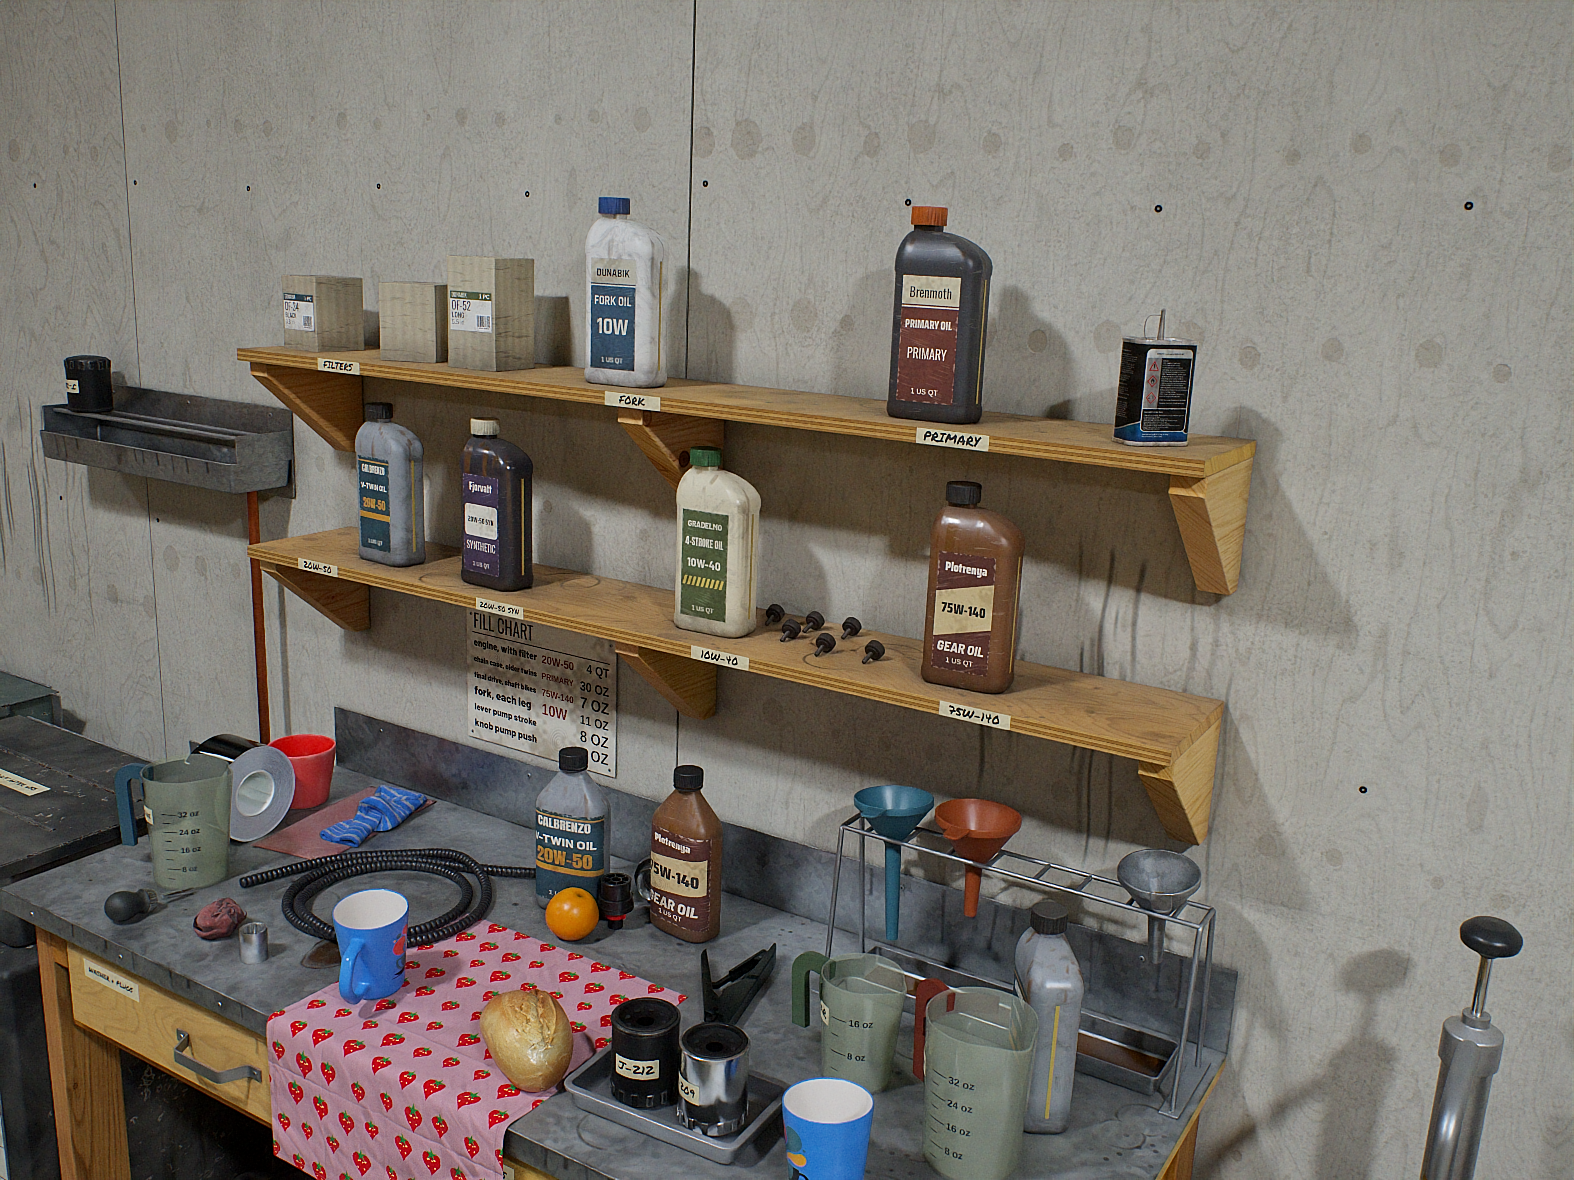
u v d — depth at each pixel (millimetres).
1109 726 1507
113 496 2666
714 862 1875
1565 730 1434
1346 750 1553
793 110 1762
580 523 2070
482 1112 1510
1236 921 1657
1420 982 1558
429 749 2325
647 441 1781
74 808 2220
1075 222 1601
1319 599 1538
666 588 2009
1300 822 1595
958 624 1593
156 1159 2325
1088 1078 1626
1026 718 1521
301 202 2250
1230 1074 1697
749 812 2007
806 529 1868
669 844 1882
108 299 2561
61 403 2698
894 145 1699
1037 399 1665
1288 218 1481
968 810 1737
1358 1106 1622
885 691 1607
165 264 2457
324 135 2196
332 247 2232
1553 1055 1499
